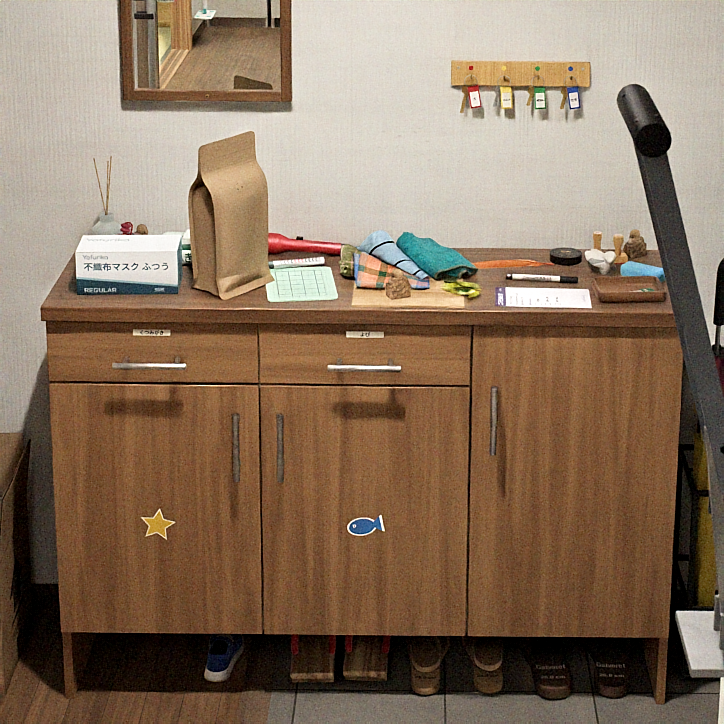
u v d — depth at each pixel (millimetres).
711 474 1343
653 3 3343
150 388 3162
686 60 3372
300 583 3263
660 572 3256
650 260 3393
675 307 1352
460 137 3412
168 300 3146
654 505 3221
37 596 3668
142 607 3276
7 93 3391
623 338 3136
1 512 3266
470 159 3424
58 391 3164
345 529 3234
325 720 3289
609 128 3407
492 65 3363
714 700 3367
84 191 3442
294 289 3202
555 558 3249
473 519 3229
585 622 3283
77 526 3233
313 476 3206
